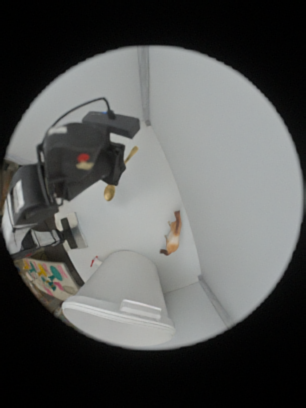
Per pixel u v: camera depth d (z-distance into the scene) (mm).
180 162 340
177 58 64
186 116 181
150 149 489
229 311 138
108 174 197
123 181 483
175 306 330
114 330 156
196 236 421
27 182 60
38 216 76
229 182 147
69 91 144
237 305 110
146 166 486
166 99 210
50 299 1222
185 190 393
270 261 60
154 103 300
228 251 187
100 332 118
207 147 171
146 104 357
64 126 63
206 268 367
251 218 109
